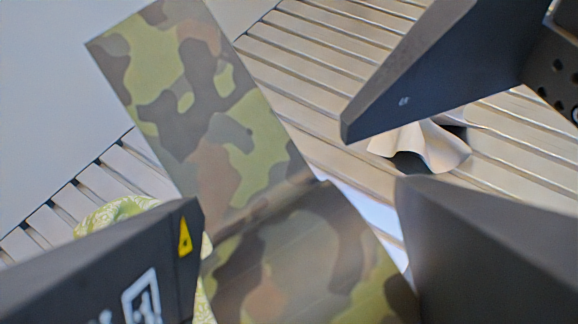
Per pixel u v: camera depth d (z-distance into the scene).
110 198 0.544
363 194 0.504
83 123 0.546
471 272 0.061
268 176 0.148
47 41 0.465
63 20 0.469
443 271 0.075
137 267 0.075
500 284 0.051
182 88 0.147
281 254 0.104
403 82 0.142
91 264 0.060
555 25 0.147
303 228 0.106
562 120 0.533
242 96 0.148
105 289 0.064
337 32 0.697
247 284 0.102
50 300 0.051
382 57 0.638
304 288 0.098
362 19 0.698
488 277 0.054
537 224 0.055
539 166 0.499
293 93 0.616
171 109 0.147
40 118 0.498
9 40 0.435
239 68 0.148
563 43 0.144
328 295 0.097
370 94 0.144
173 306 0.091
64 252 0.068
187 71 0.147
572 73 0.145
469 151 0.469
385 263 0.098
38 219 0.538
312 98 0.606
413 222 0.096
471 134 0.537
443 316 0.078
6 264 0.511
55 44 0.473
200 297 0.423
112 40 0.146
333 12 0.726
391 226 0.476
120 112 0.585
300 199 0.118
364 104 0.145
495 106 0.559
